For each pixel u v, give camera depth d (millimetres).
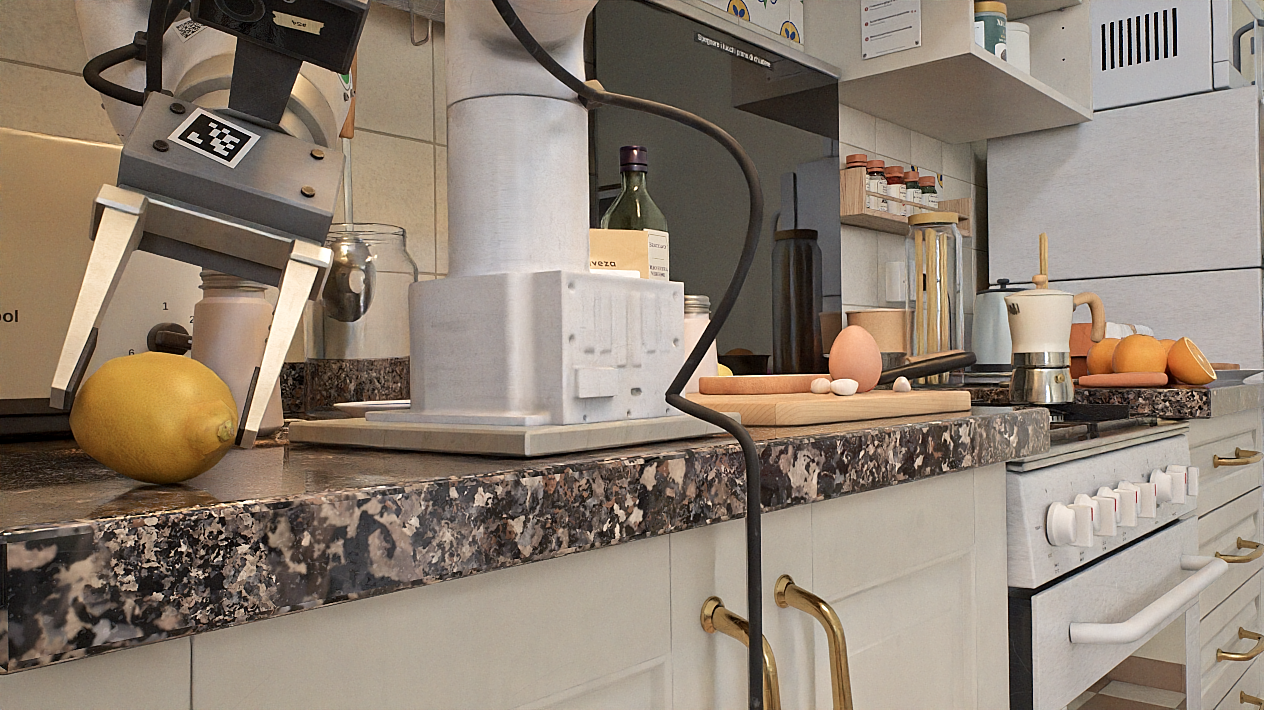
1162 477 1148
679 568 535
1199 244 1892
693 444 508
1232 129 1854
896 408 735
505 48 537
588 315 486
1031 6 1978
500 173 521
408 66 1102
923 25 1573
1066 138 2054
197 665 339
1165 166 1930
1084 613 962
